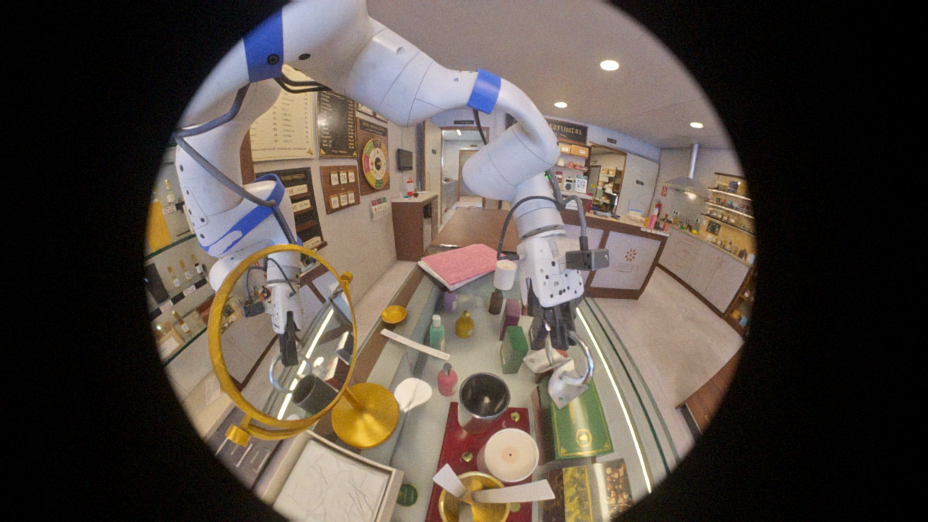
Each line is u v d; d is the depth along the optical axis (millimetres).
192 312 348
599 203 5019
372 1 512
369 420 184
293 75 569
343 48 74
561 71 1290
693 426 366
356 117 1238
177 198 263
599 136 2690
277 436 64
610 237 1451
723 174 1040
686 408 480
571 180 1325
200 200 102
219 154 101
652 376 827
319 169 1038
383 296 1819
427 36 985
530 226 252
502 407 175
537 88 1828
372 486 103
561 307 262
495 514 76
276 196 195
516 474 109
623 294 1690
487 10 655
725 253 1054
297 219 928
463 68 1556
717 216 1295
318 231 1121
